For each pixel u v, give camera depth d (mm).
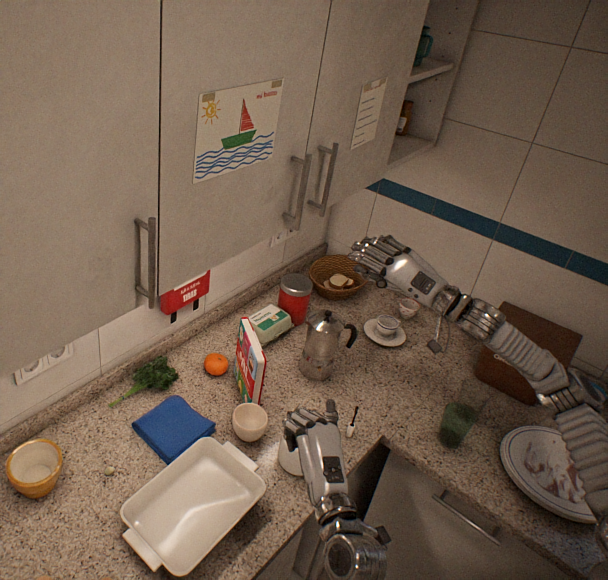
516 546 1264
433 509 1413
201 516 1181
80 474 1261
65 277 775
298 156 1083
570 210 1450
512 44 1417
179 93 781
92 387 1432
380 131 1297
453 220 1698
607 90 1304
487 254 1657
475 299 1042
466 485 1286
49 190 692
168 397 1445
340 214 2009
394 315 1822
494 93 1488
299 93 993
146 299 930
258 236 1104
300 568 1807
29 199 676
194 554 1111
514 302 1647
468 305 1049
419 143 1616
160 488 1217
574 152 1398
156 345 1570
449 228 1717
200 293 1547
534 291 1592
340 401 1489
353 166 1274
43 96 630
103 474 1264
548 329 1498
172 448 1307
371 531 849
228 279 1718
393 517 1534
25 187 665
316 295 1897
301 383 1539
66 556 1102
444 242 1746
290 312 1722
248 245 1091
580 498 1247
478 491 1274
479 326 1015
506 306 1579
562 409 1086
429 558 1485
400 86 1271
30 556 1099
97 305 848
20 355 777
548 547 1167
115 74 688
